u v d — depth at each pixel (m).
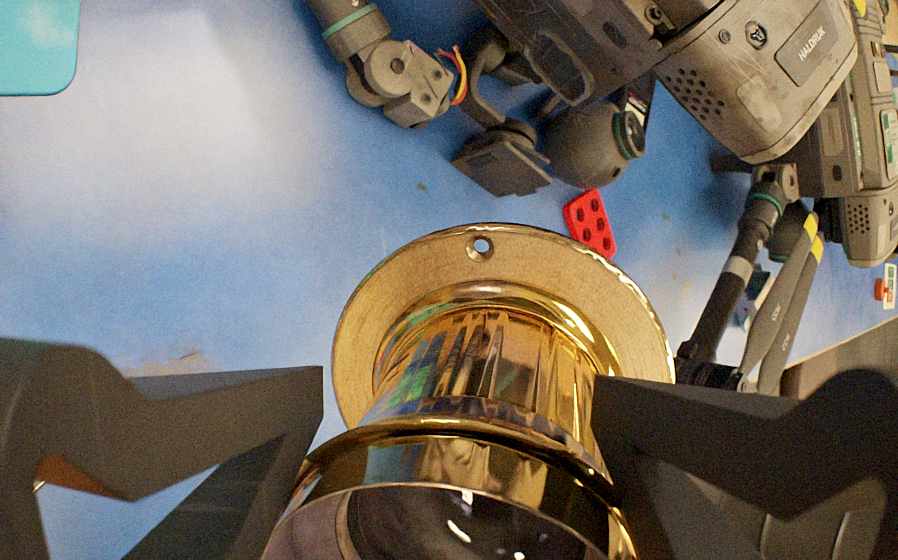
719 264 0.601
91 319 0.279
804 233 0.438
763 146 0.248
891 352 3.656
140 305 0.293
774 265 0.683
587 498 0.090
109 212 0.281
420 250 0.157
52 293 0.268
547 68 0.323
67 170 0.268
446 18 0.388
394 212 0.375
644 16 0.240
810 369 1.489
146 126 0.288
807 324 0.760
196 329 0.311
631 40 0.253
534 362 0.128
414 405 0.113
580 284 0.151
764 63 0.231
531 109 0.435
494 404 0.110
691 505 0.082
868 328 0.955
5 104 0.246
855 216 0.471
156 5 0.284
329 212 0.350
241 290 0.323
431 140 0.387
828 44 0.241
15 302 0.257
